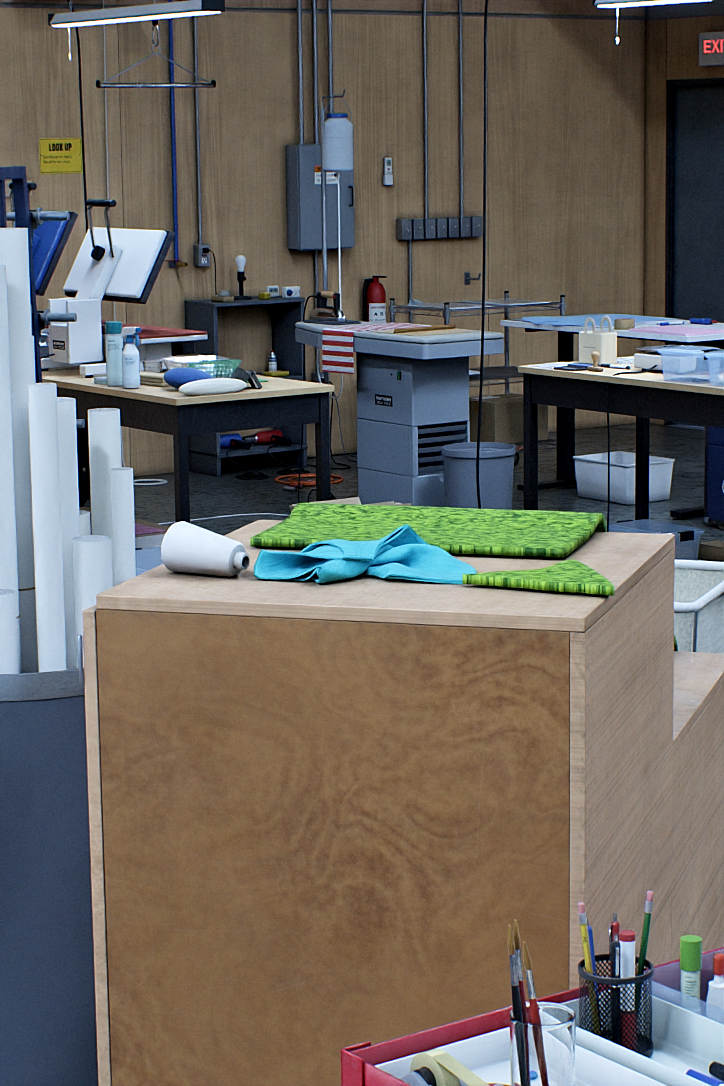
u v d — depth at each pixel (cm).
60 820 421.7
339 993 289.9
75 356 964.6
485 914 282.6
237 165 1300.7
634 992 257.2
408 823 283.6
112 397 917.5
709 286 1440.0
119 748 293.2
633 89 1457.1
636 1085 246.9
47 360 985.2
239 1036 294.9
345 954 288.8
